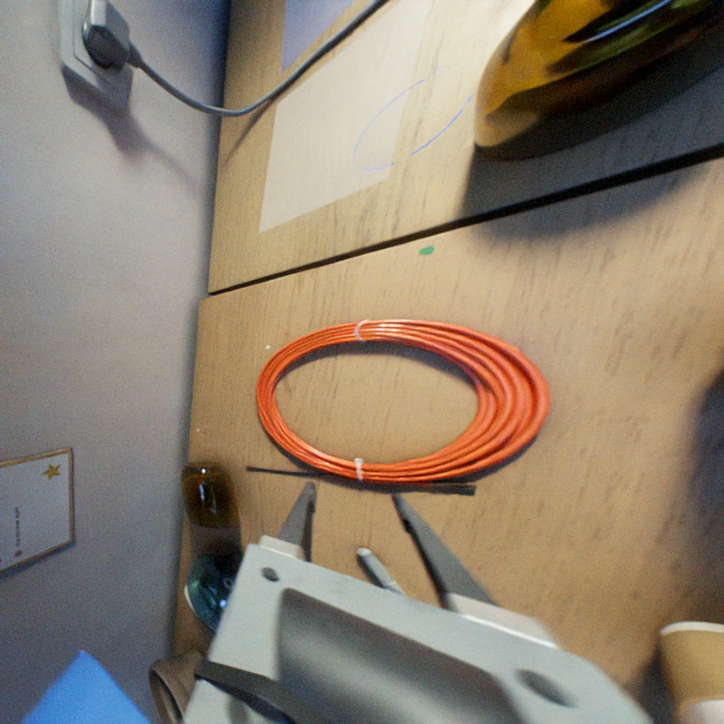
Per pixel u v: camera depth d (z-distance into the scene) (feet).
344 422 0.752
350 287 0.719
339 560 0.786
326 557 0.817
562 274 0.457
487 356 0.524
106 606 1.247
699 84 0.385
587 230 0.436
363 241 0.731
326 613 0.216
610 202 0.419
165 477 1.358
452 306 0.566
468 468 0.546
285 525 0.438
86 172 0.853
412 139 0.637
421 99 0.621
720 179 0.357
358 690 0.169
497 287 0.516
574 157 0.468
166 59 0.963
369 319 0.689
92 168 0.862
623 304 0.416
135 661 1.464
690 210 0.373
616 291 0.419
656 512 0.405
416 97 0.627
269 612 0.266
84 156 0.840
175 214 1.109
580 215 0.440
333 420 0.776
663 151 0.408
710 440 0.371
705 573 0.379
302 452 0.835
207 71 1.088
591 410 0.443
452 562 0.313
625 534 0.426
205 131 1.135
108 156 0.889
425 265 0.596
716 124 0.378
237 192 1.067
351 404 0.735
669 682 0.338
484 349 0.517
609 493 0.435
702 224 0.367
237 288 1.141
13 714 1.026
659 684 0.411
